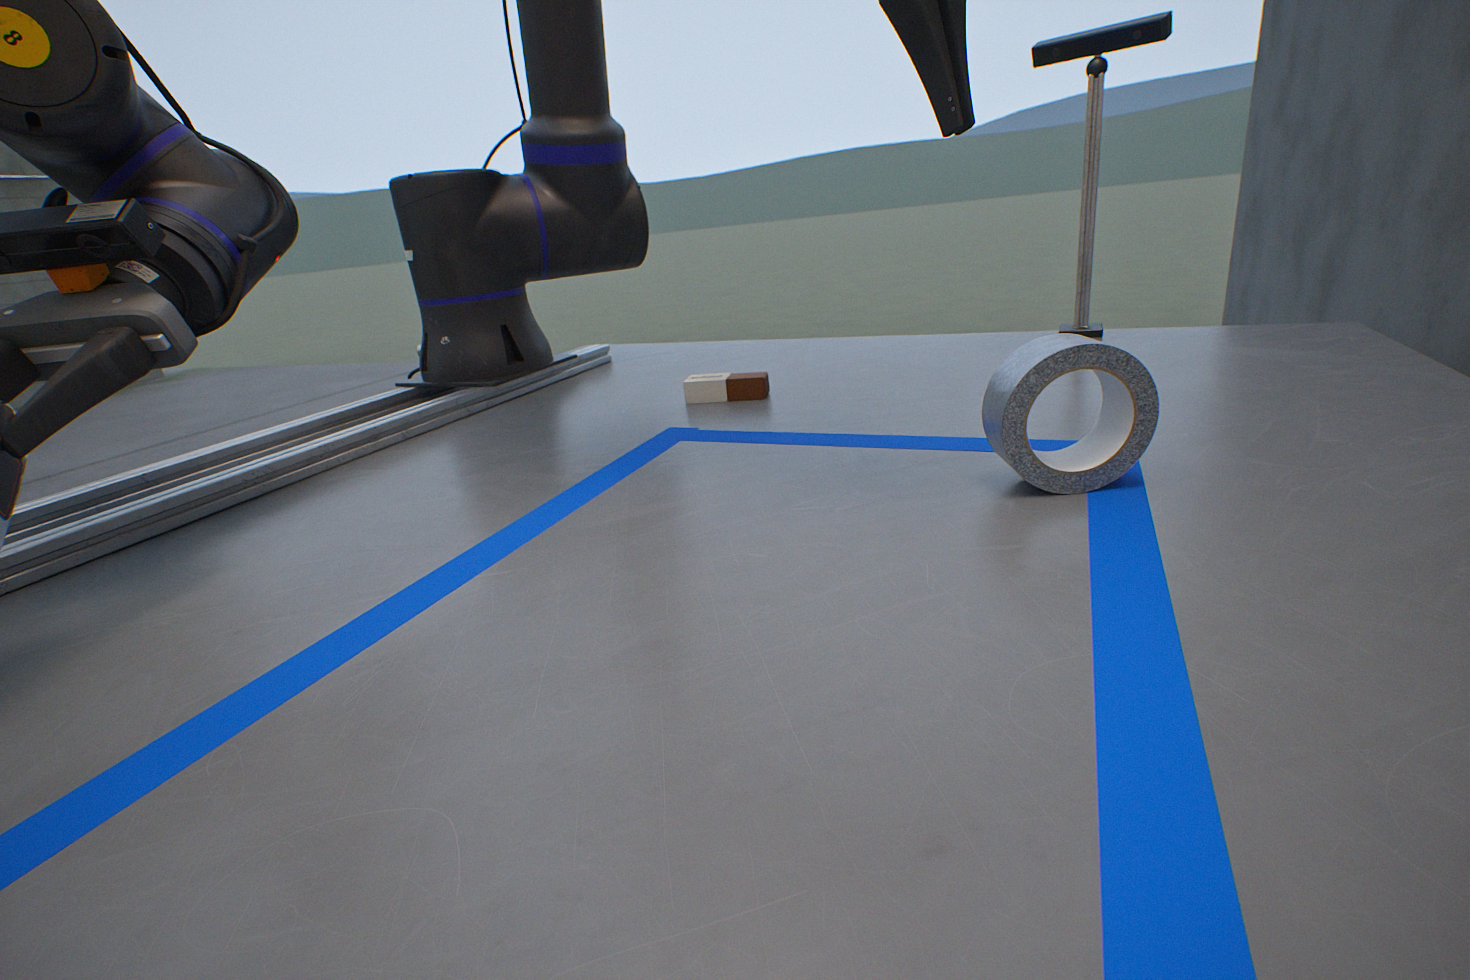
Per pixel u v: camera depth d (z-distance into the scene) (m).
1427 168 0.978
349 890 0.262
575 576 0.486
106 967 0.242
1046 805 0.267
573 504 0.617
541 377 1.124
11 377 0.458
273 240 0.623
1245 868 0.234
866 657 0.366
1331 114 1.346
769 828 0.270
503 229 1.013
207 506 0.686
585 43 0.976
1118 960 0.211
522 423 0.912
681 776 0.300
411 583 0.502
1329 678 0.316
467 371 1.029
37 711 0.395
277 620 0.470
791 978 0.216
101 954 0.247
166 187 0.555
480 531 0.581
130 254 0.467
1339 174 1.292
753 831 0.269
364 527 0.616
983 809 0.268
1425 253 0.972
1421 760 0.268
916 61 0.463
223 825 0.299
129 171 0.543
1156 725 0.299
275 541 0.606
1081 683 0.330
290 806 0.306
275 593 0.509
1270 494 0.497
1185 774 0.273
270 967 0.236
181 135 0.569
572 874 0.259
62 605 0.526
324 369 7.606
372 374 6.934
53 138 0.422
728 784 0.293
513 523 0.589
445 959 0.233
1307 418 0.635
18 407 7.230
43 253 0.461
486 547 0.548
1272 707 0.302
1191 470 0.551
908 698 0.332
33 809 0.320
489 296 1.027
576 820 0.283
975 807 0.269
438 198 0.967
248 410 5.805
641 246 1.131
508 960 0.230
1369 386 0.703
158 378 8.331
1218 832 0.248
